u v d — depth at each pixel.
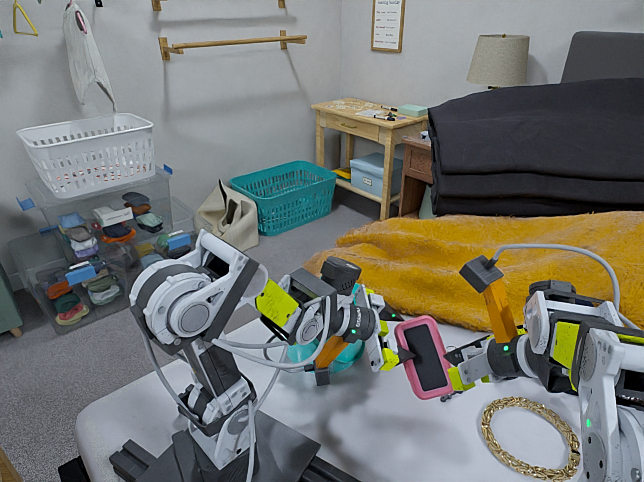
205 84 2.313
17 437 1.375
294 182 3.007
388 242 1.126
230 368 0.509
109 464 0.687
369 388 0.812
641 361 0.284
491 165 1.183
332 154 3.145
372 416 0.757
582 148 1.192
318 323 0.591
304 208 2.597
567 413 0.758
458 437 0.719
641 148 1.169
